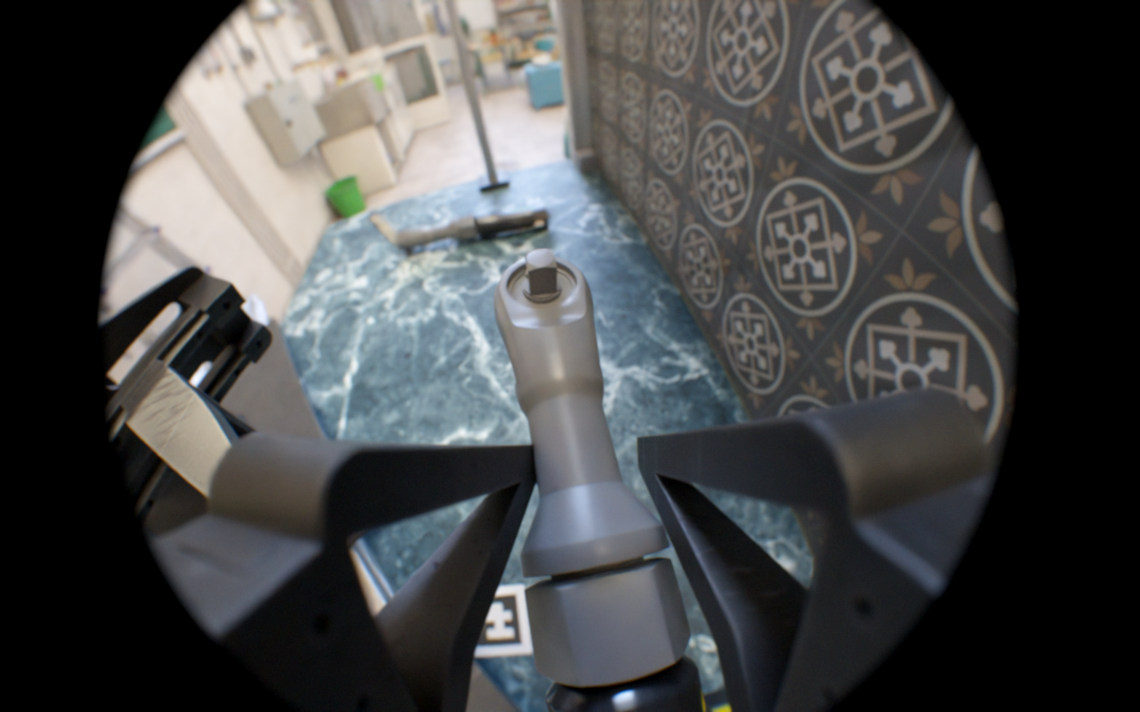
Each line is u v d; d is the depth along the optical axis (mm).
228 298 95
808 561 204
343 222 635
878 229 123
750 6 143
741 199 228
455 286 447
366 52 2428
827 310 171
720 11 168
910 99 85
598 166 603
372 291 468
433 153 2930
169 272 894
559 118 3096
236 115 1272
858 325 149
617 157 483
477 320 403
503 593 225
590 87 504
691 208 310
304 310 468
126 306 69
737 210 237
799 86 139
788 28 127
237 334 110
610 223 494
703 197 281
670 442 66
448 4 366
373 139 2224
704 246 305
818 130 139
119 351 68
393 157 2819
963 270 86
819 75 124
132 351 708
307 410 306
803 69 131
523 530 255
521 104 3651
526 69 3091
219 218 1179
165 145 823
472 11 4701
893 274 121
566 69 482
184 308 91
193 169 1014
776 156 177
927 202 94
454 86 5282
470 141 2980
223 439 64
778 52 142
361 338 411
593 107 523
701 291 335
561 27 427
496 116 3437
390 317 427
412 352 385
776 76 151
